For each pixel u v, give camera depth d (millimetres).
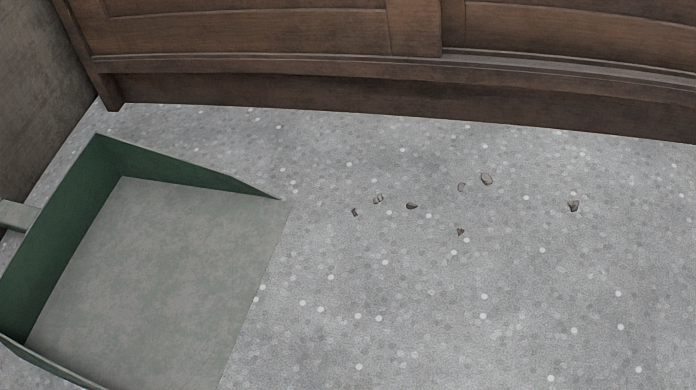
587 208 503
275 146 618
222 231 545
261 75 624
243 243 533
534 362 415
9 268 463
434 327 450
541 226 498
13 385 457
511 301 454
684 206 485
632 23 457
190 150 636
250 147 623
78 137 690
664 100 481
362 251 510
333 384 430
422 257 496
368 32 526
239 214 556
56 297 518
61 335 487
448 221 518
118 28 596
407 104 605
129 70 639
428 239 508
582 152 549
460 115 597
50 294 522
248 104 667
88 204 570
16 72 582
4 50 556
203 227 552
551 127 575
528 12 484
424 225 519
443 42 536
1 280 452
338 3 514
